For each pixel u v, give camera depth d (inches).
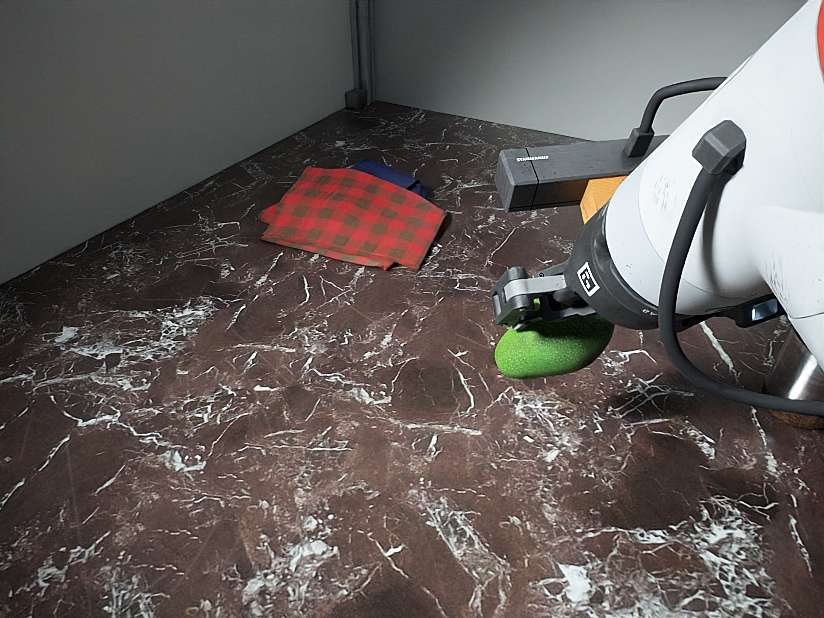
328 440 23.26
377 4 51.40
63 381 25.87
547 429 23.73
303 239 34.33
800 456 22.67
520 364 17.51
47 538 19.86
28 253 32.57
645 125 13.15
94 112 33.50
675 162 8.56
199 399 25.02
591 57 45.13
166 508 20.79
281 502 20.99
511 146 47.52
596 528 20.20
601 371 26.45
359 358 27.12
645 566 19.11
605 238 11.33
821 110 5.92
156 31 35.43
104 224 36.24
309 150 46.77
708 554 19.44
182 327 28.90
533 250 34.73
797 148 6.34
